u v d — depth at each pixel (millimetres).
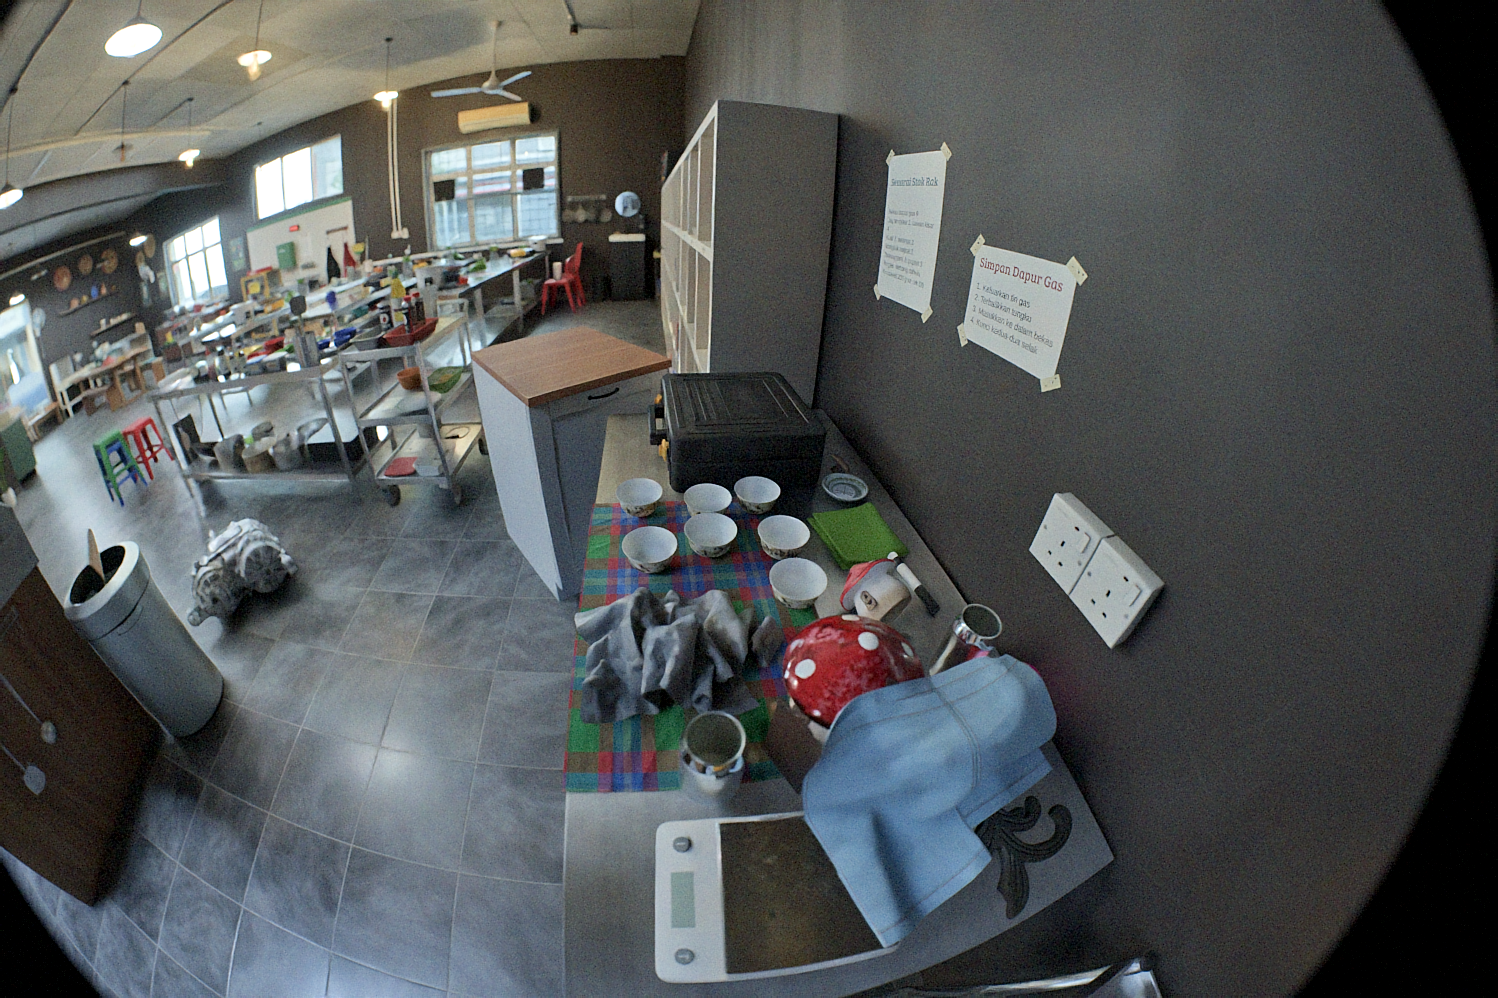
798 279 1189
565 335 1721
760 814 373
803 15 1067
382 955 440
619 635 550
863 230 957
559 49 4535
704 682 465
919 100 640
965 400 655
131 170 2279
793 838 324
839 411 1180
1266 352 174
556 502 1383
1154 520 311
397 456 2132
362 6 2163
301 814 696
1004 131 462
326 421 2318
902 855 311
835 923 242
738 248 1135
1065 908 256
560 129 5556
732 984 211
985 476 610
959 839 309
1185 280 253
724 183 1049
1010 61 400
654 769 418
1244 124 129
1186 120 192
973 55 466
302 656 1186
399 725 1068
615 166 5938
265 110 3421
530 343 1630
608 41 4432
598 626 563
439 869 711
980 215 560
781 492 904
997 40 406
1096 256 365
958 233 622
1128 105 254
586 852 327
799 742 366
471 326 4584
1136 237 303
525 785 986
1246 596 187
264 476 1877
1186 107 185
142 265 4535
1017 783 354
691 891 286
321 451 1993
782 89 1389
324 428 2120
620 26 3972
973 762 313
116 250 3838
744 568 711
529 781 999
